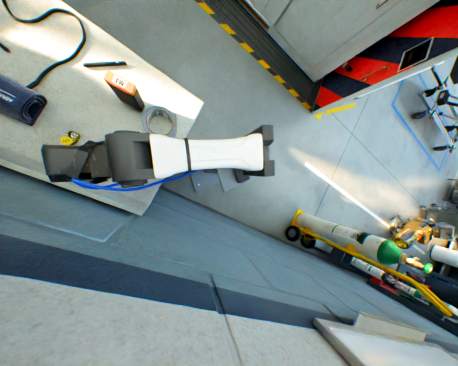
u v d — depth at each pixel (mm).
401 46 1135
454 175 3348
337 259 1682
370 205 2405
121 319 165
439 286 2555
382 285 1613
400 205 2709
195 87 1347
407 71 1054
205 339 189
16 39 388
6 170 350
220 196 1530
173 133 495
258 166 249
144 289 216
